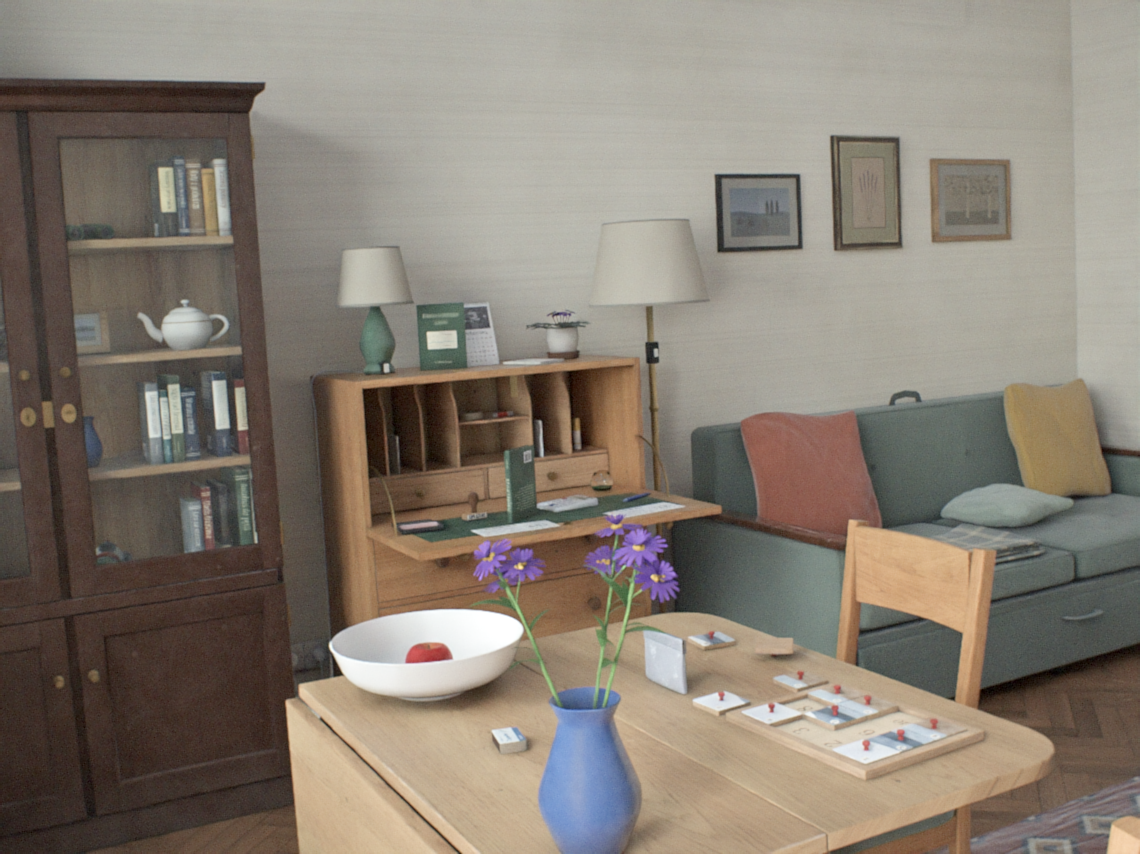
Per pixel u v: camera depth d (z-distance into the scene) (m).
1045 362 5.140
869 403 4.698
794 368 4.516
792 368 4.512
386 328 3.512
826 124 4.507
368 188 3.711
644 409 4.226
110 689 3.097
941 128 4.774
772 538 3.756
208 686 3.217
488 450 3.932
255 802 3.301
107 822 3.120
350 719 1.808
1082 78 5.060
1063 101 5.087
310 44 3.595
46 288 2.954
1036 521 4.302
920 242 4.763
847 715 1.680
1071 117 5.116
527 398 3.735
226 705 3.243
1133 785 3.158
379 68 3.699
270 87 3.550
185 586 3.163
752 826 1.384
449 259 3.851
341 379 3.399
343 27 3.638
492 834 1.399
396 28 3.715
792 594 3.686
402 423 3.701
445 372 3.461
